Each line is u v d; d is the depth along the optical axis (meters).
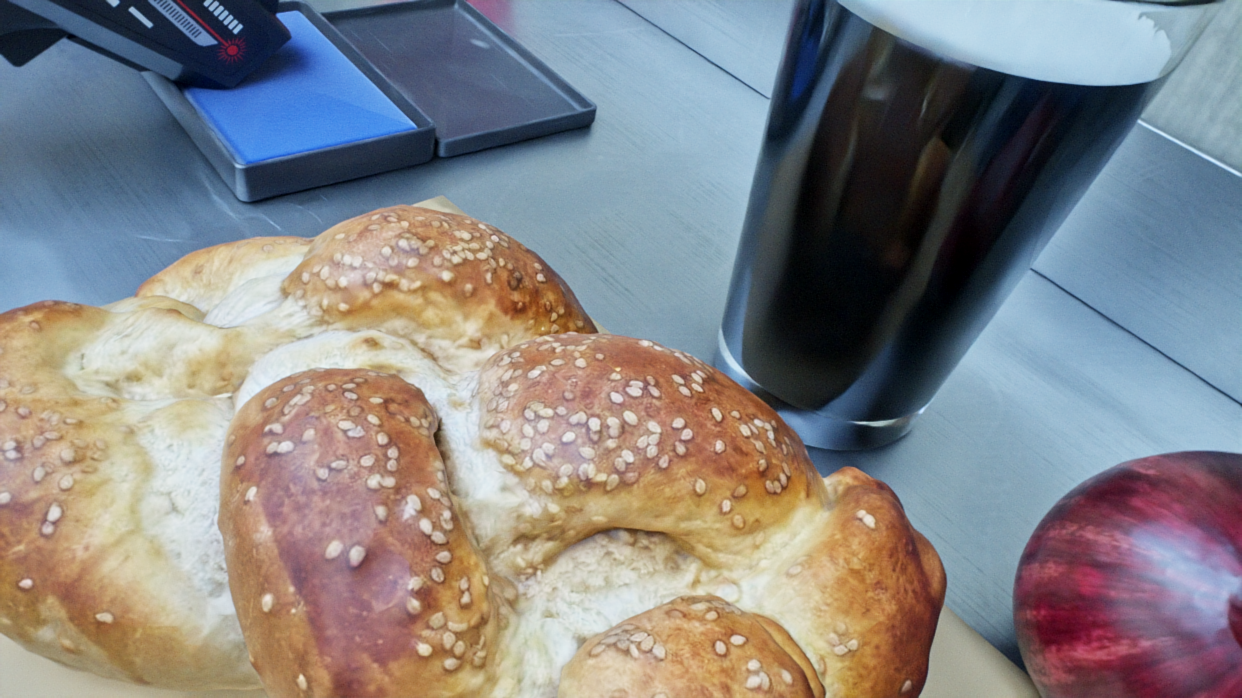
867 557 0.201
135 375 0.219
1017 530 0.286
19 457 0.191
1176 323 0.349
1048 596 0.217
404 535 0.171
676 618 0.178
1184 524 0.203
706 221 0.374
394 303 0.227
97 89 0.377
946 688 0.244
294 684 0.170
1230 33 0.311
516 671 0.180
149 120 0.368
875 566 0.201
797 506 0.211
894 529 0.207
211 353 0.220
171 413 0.209
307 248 0.263
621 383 0.200
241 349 0.223
